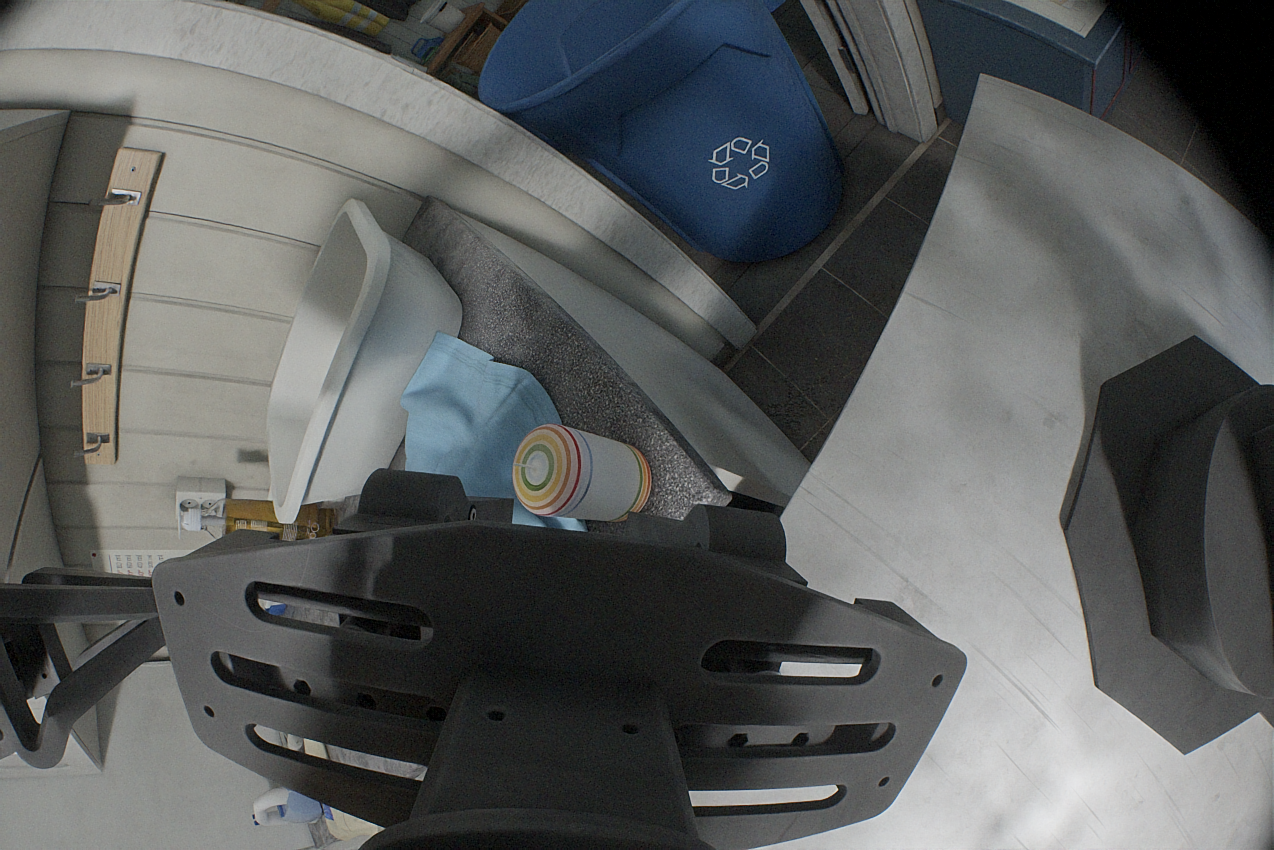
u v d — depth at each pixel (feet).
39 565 1.452
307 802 2.569
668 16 1.155
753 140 2.035
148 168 0.867
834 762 0.227
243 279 1.551
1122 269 0.283
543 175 1.789
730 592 0.194
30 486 1.290
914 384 0.654
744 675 0.216
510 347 1.223
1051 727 0.457
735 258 3.480
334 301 1.657
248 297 1.634
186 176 1.026
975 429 0.579
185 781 2.696
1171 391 0.252
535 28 2.082
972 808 0.544
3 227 0.453
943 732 0.612
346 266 1.558
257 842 2.780
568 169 1.805
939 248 0.568
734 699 0.212
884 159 2.415
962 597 0.607
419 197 1.681
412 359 1.360
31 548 1.331
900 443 0.684
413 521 0.315
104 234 0.939
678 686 0.210
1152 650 0.305
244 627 0.211
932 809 0.602
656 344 2.037
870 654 0.252
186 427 1.937
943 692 0.211
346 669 0.215
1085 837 0.350
